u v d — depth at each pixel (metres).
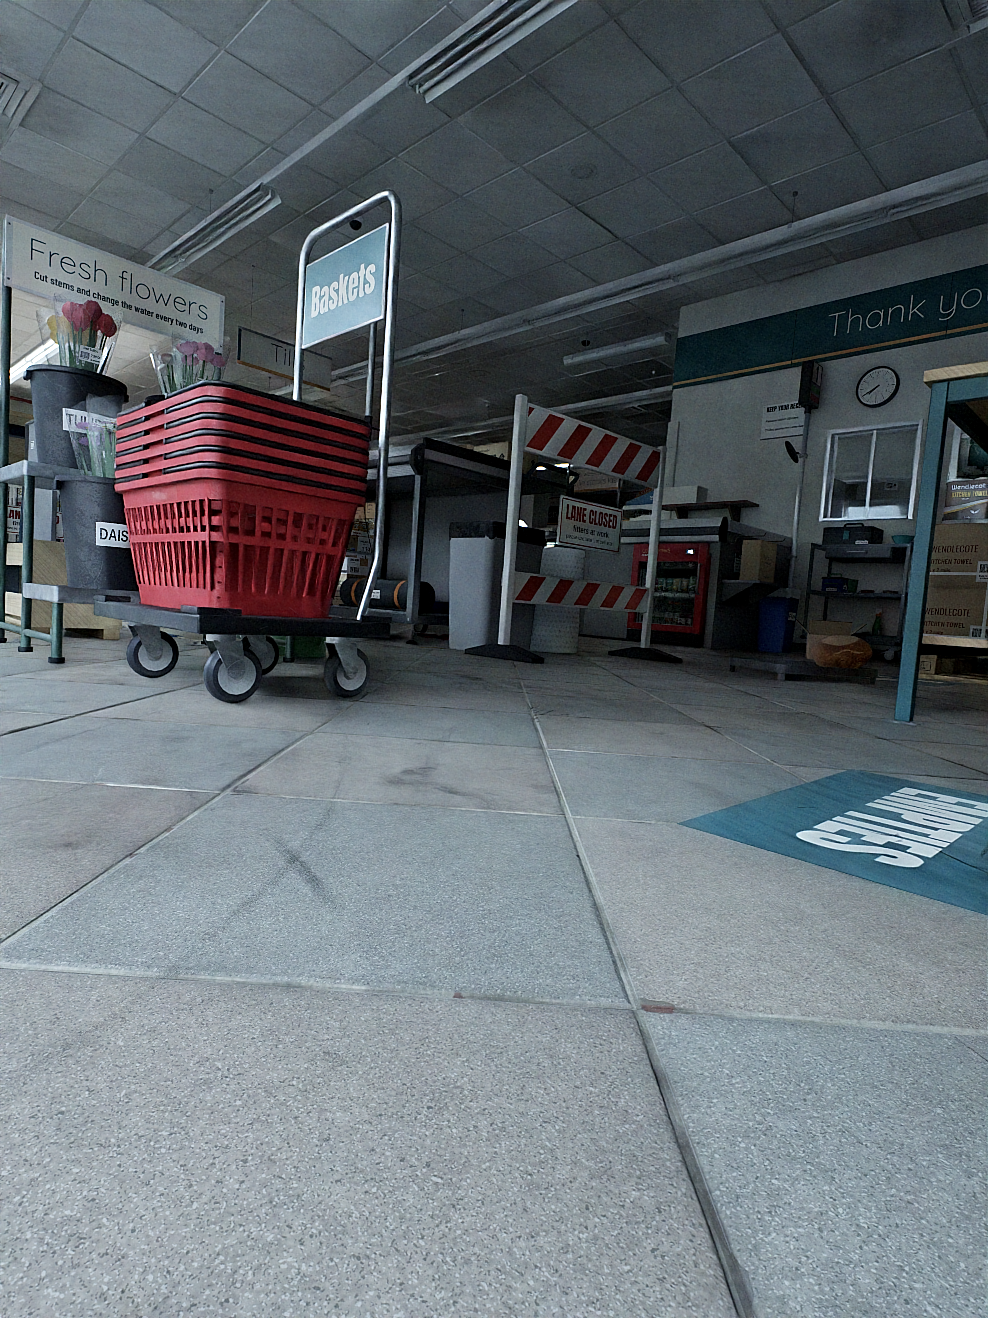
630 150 4.674
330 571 1.344
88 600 1.647
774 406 6.302
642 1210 0.239
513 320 6.743
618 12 3.631
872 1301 0.214
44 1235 0.216
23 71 4.372
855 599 5.839
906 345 5.572
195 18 3.861
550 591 2.930
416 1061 0.308
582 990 0.375
